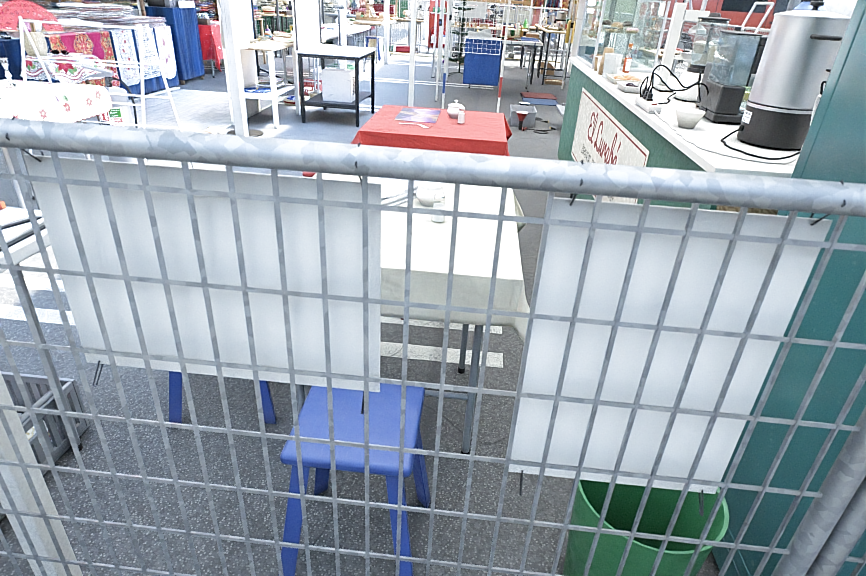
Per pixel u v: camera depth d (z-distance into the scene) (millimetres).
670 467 760
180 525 1469
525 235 3408
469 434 1693
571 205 594
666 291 616
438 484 1639
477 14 12947
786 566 796
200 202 634
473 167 552
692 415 714
